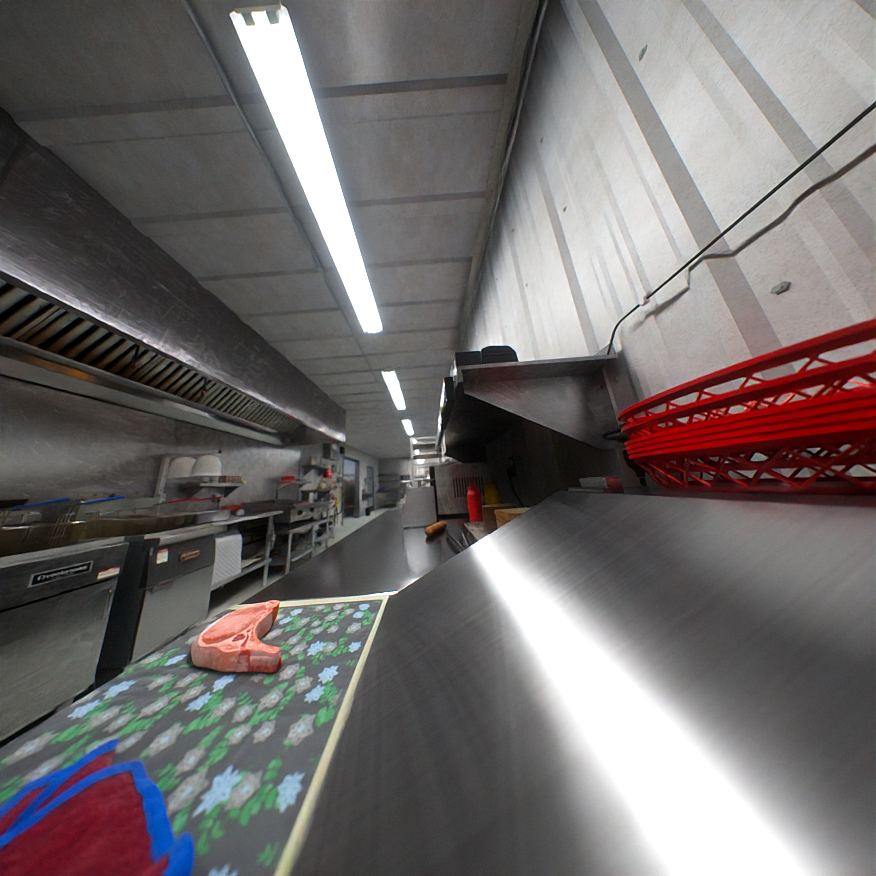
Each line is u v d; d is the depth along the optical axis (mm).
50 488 1371
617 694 82
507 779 77
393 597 281
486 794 76
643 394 420
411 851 73
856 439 125
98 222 941
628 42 401
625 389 459
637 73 390
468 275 1465
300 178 865
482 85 752
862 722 53
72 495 1353
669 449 212
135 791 115
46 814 102
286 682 181
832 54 214
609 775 66
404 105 780
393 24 651
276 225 1099
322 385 2832
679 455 206
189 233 1107
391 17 641
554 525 228
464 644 144
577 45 514
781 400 254
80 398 1519
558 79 579
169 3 602
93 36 637
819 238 227
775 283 259
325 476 4868
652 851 53
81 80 701
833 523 95
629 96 397
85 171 890
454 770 87
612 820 59
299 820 105
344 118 798
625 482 461
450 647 148
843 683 59
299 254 1259
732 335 288
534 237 747
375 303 1632
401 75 733
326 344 2047
